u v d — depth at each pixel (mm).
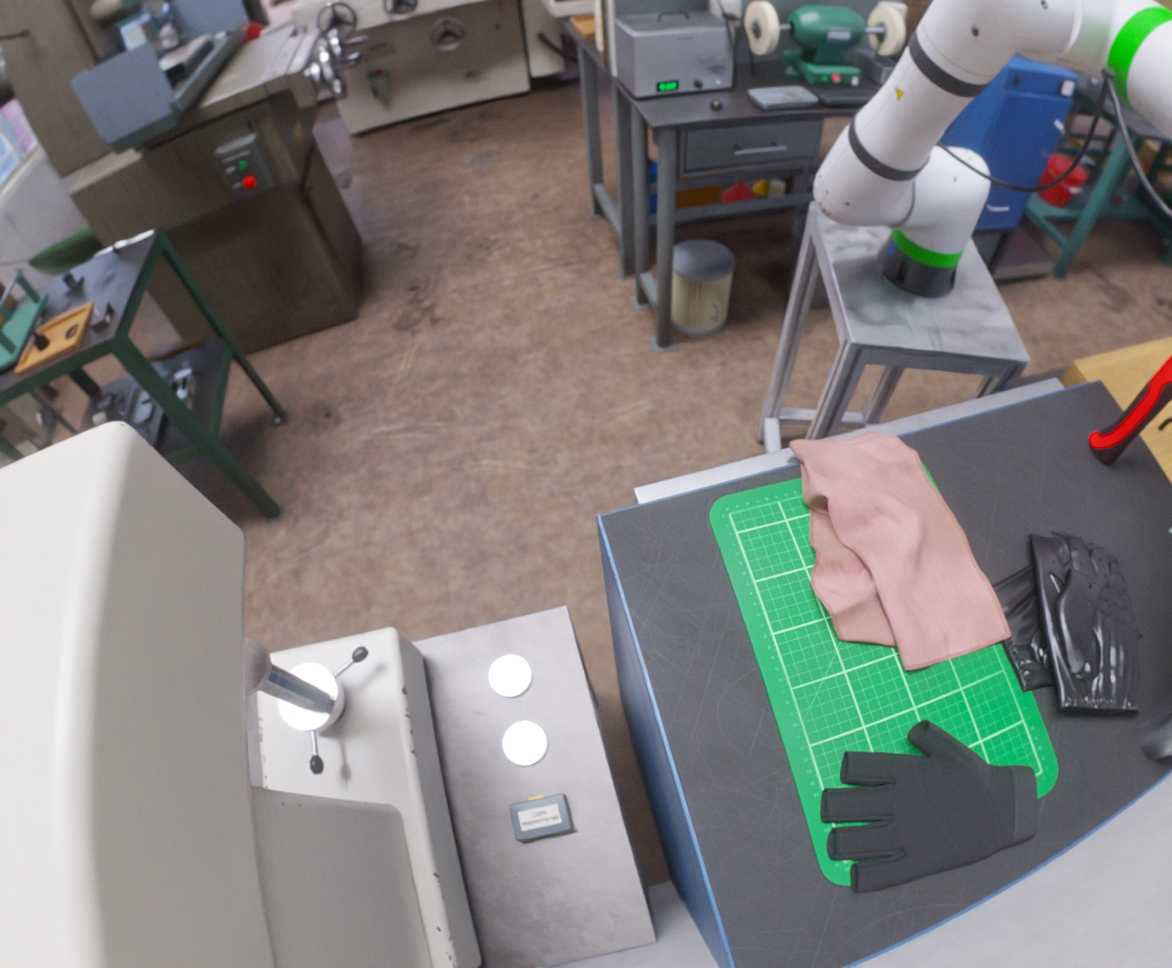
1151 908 195
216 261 1794
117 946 177
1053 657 423
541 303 2172
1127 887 236
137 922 198
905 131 596
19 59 1029
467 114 3166
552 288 2212
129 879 207
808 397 1859
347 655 728
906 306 917
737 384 1905
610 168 2667
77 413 2155
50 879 172
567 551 1644
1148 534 491
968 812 368
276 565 1683
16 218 2163
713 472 609
